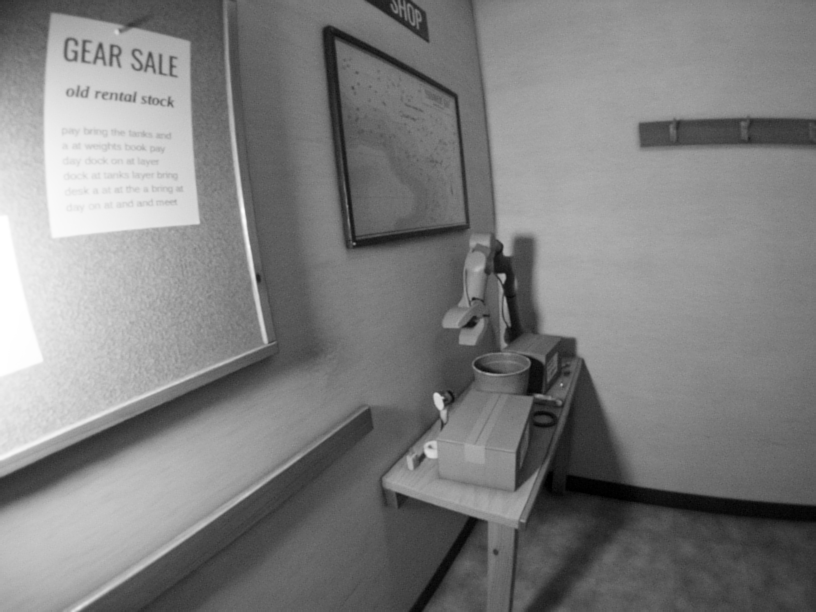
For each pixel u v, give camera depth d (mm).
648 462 1406
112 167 345
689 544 1164
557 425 1009
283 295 607
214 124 455
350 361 766
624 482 1487
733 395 1157
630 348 1347
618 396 1419
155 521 408
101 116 323
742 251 1036
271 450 591
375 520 865
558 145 1289
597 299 1373
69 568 299
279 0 522
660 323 1261
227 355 505
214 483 494
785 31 728
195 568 436
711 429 1229
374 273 823
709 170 1030
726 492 1232
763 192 945
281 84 558
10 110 236
